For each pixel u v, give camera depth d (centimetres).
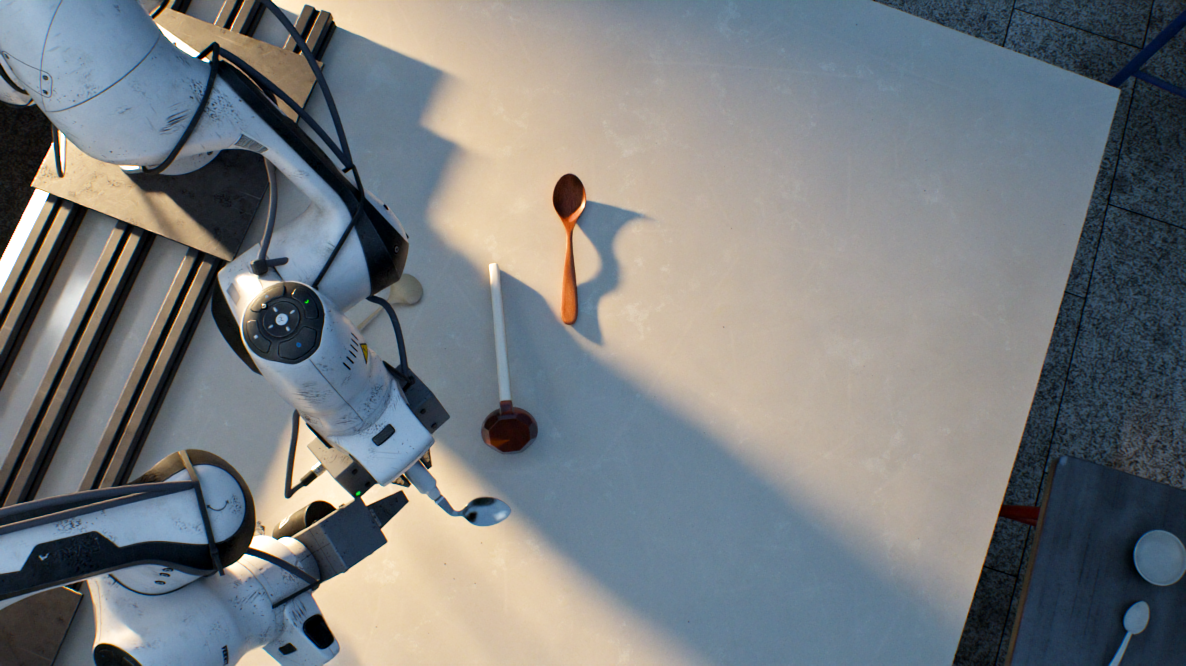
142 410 144.2
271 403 148.4
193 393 148.7
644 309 151.1
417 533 144.8
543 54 159.0
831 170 155.3
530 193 154.6
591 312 151.0
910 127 156.6
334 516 106.1
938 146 156.0
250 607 98.8
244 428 147.7
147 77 86.4
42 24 81.2
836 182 154.9
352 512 107.6
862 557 144.1
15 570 81.1
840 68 158.5
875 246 152.9
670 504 145.6
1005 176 155.1
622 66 158.6
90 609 142.7
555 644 141.9
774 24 159.9
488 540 144.6
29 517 83.0
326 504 109.8
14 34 81.6
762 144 156.1
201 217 149.1
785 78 158.2
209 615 95.6
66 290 151.7
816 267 152.3
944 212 154.0
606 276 152.1
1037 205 154.2
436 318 150.9
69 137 88.1
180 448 147.2
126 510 87.1
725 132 156.4
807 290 151.6
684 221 153.7
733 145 156.0
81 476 146.4
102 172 150.4
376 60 158.8
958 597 143.0
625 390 148.8
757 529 144.9
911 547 144.4
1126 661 174.0
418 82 158.1
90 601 142.9
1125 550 177.7
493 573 143.8
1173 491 179.7
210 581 98.7
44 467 145.3
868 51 159.1
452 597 143.1
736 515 145.3
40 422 144.5
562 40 159.4
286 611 101.2
